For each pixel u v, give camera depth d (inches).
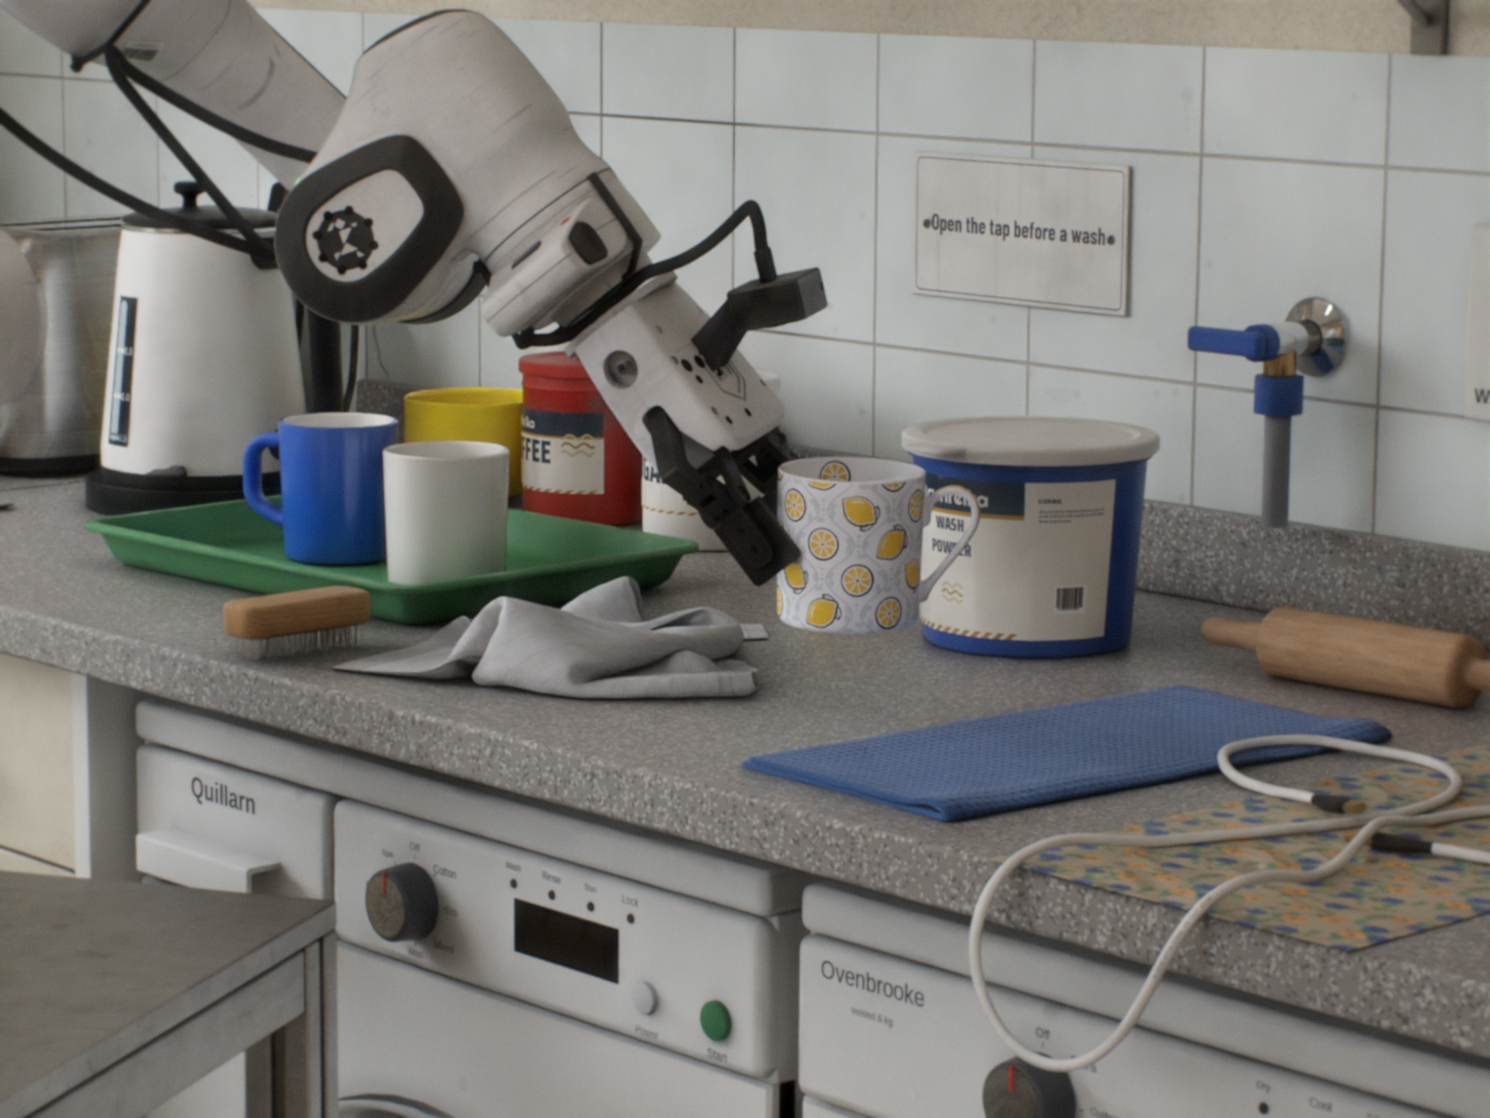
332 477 101.63
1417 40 92.19
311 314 109.34
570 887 84.63
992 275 103.53
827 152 107.91
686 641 88.51
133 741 97.58
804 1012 79.36
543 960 85.58
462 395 116.02
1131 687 87.64
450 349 121.57
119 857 97.75
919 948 76.73
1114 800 76.48
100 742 96.90
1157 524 99.43
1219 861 71.50
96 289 118.36
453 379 121.62
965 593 91.00
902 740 80.78
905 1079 77.33
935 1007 76.46
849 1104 78.70
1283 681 88.46
